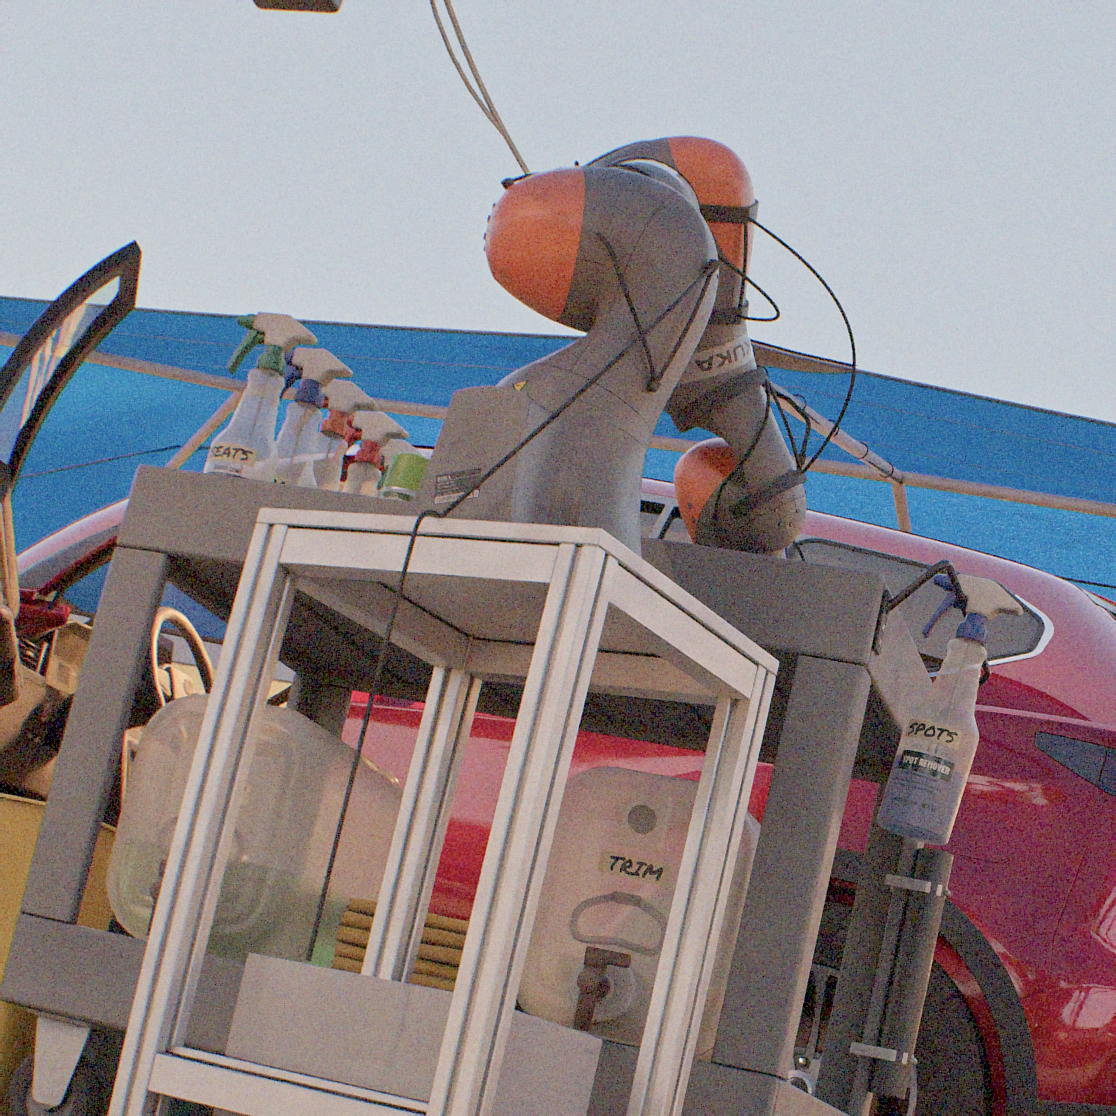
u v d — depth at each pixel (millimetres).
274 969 2052
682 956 2206
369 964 2339
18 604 4778
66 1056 2479
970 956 4323
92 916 2884
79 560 4846
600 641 2294
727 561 2449
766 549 2756
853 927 2965
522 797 1911
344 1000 2015
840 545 4797
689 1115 2333
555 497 2115
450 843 4520
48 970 2460
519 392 2085
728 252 2622
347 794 1936
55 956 2462
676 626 2092
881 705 2571
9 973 2465
